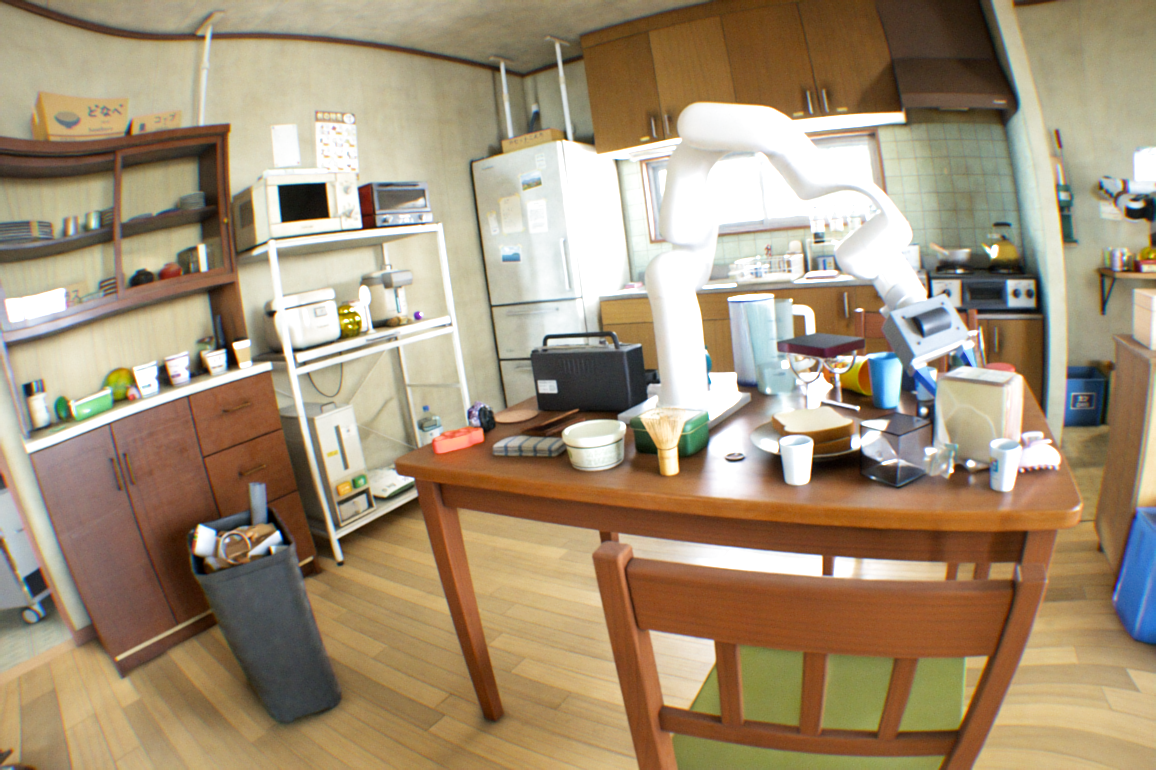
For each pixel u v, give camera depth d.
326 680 1.334
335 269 2.713
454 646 1.643
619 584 0.500
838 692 0.720
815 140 3.129
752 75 2.828
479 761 1.165
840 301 2.752
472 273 3.553
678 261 1.138
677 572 0.475
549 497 0.967
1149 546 0.944
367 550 2.335
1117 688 0.864
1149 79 1.938
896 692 0.421
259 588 1.206
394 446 3.043
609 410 1.314
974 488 0.688
